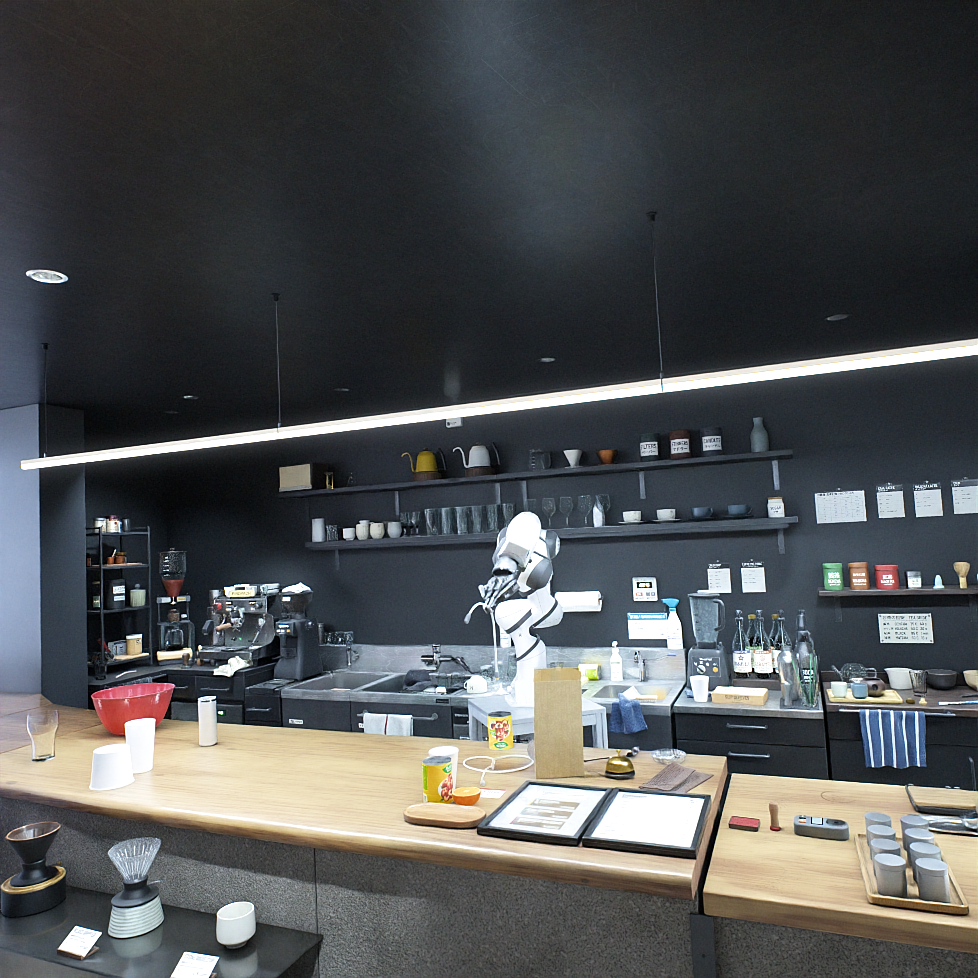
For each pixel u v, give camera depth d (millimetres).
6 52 1147
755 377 1733
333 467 4578
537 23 1142
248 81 1248
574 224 1894
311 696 3857
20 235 1794
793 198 1806
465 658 4101
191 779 2132
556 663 3825
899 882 1349
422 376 3560
